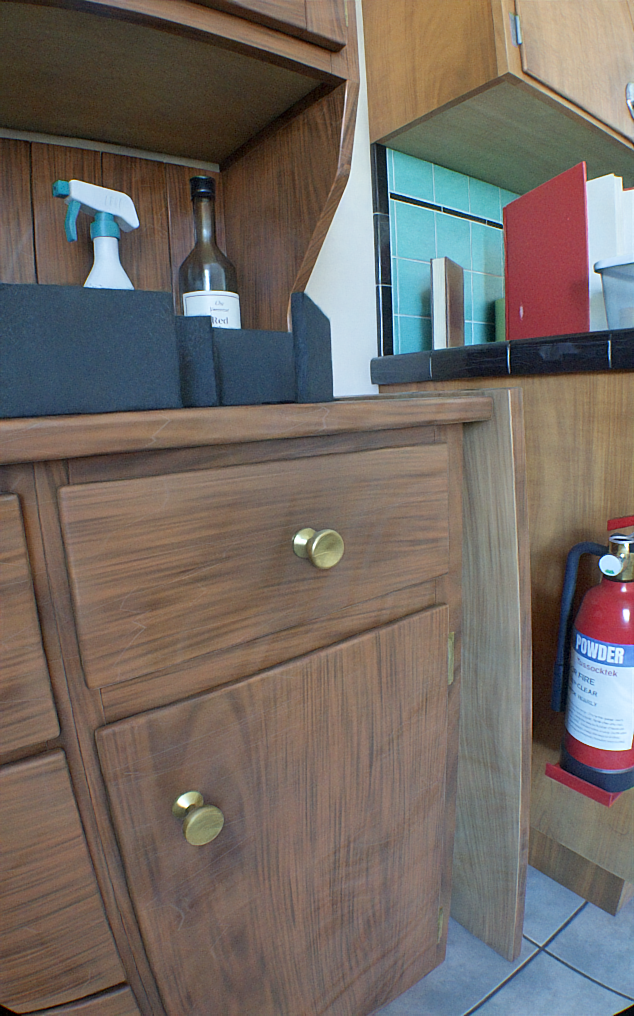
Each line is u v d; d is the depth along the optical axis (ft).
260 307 2.387
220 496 1.170
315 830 1.459
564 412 2.362
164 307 1.239
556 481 2.441
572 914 2.452
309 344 1.364
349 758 1.503
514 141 3.022
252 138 2.253
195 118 2.051
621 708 1.943
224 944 1.314
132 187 2.256
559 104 2.551
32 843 0.996
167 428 1.030
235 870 1.308
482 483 1.748
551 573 2.525
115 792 1.096
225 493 1.177
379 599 1.549
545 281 2.824
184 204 2.405
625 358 2.050
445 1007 2.016
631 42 2.940
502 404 1.613
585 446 2.305
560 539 2.464
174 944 1.220
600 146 3.040
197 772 1.212
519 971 2.166
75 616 1.024
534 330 2.966
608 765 1.995
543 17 2.351
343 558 1.403
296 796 1.402
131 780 1.116
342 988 1.640
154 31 1.471
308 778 1.419
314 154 1.940
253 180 2.292
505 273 3.174
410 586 1.575
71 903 1.053
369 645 1.496
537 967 2.168
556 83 2.444
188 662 1.208
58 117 1.927
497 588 1.805
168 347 1.256
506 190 3.807
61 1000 1.042
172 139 2.218
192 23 1.399
